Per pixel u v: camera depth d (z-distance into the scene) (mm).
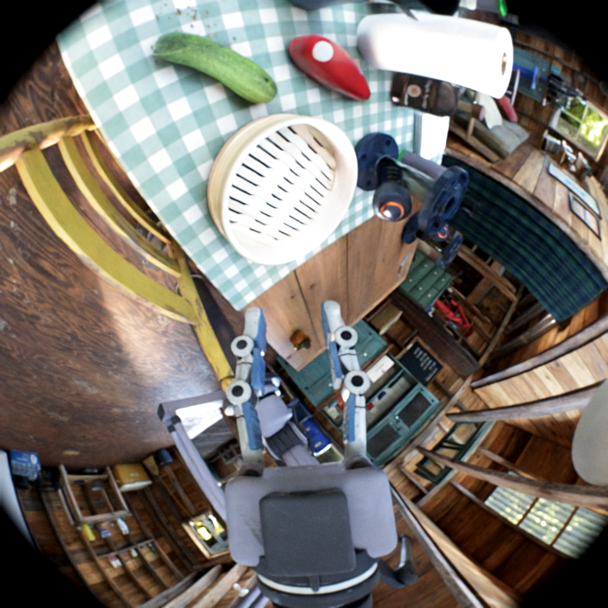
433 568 484
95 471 1490
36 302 513
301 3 97
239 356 137
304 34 152
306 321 795
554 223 820
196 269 1187
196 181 253
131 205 314
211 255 359
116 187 267
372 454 2162
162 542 1617
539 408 901
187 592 730
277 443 431
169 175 220
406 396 2427
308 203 398
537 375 1366
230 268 409
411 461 2361
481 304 3118
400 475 2289
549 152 1188
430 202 304
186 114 176
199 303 349
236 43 130
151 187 214
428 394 2385
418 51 148
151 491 2343
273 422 448
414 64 179
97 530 871
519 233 1033
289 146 286
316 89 242
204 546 1829
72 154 123
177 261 396
